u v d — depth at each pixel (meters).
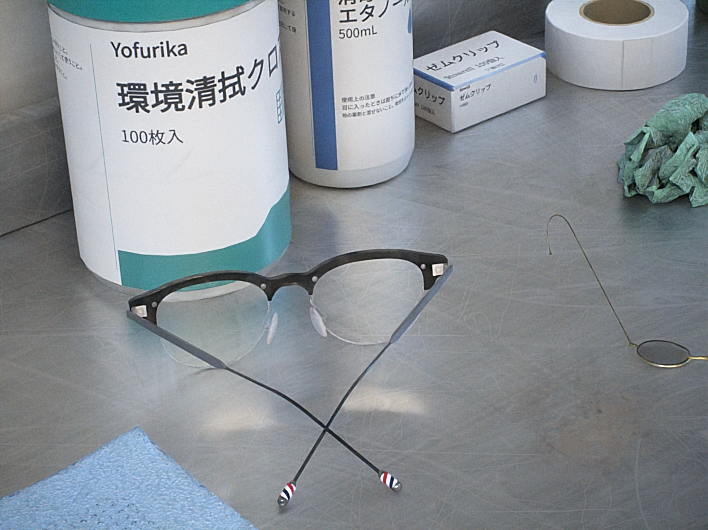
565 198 0.973
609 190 0.978
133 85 0.838
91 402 0.825
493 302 0.886
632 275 0.902
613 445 0.781
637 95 1.078
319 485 0.766
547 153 1.018
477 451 0.782
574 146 1.024
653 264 0.911
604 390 0.818
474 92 1.041
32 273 0.926
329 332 0.868
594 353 0.844
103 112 0.851
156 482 0.763
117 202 0.873
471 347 0.852
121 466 0.774
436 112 1.048
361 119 0.966
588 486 0.759
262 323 0.837
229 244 0.886
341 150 0.974
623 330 0.842
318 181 0.989
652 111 1.058
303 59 0.954
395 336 0.810
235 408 0.817
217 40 0.835
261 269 0.907
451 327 0.868
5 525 0.743
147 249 0.881
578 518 0.741
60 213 0.980
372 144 0.975
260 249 0.900
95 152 0.866
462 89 1.034
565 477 0.765
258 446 0.792
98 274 0.906
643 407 0.806
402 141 0.988
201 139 0.854
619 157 1.011
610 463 0.772
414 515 0.747
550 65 1.108
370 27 0.943
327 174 0.983
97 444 0.797
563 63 1.093
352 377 0.835
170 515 0.744
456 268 0.914
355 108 0.962
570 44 1.083
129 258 0.887
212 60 0.838
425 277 0.847
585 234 0.939
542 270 0.910
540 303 0.883
